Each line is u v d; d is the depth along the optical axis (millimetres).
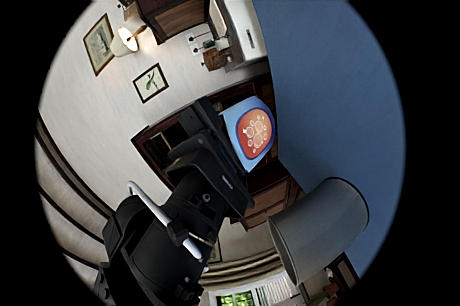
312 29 149
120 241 51
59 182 705
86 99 695
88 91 666
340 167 236
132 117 975
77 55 405
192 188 81
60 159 821
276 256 980
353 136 169
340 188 213
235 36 412
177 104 1024
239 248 1345
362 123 132
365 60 71
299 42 215
